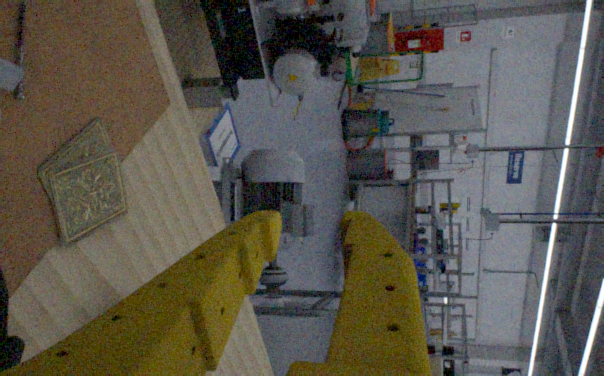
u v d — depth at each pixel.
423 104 7.638
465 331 7.015
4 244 0.346
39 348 0.381
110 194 0.452
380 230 0.106
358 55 2.563
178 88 0.590
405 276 0.091
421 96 7.848
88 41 0.432
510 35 8.894
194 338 0.091
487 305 13.572
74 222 0.408
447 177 11.395
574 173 10.777
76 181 0.411
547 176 10.935
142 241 0.515
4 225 0.346
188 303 0.089
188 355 0.089
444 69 9.930
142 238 0.515
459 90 7.808
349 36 2.450
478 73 9.860
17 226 0.357
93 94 0.438
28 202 0.367
